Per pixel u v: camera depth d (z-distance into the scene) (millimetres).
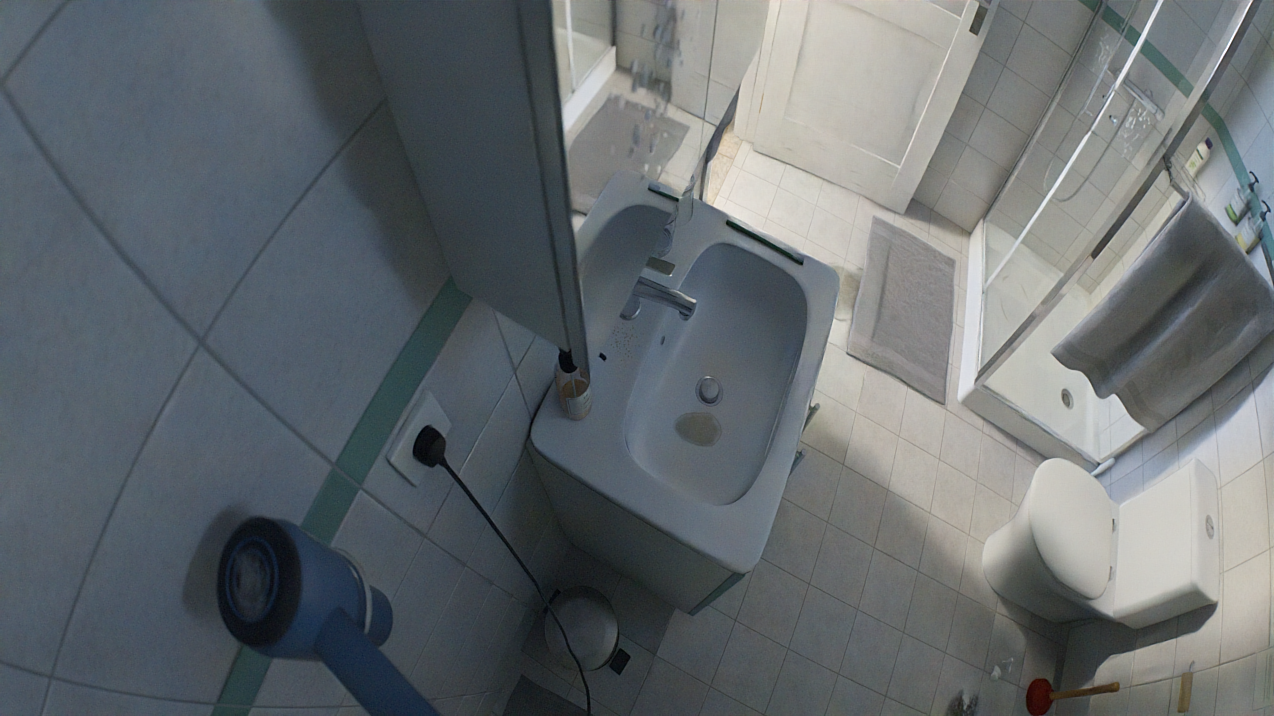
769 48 2003
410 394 526
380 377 466
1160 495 992
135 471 225
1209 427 922
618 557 1294
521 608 1309
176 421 253
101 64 138
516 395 804
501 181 355
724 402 1054
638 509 833
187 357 251
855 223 2214
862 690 1406
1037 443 1696
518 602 1258
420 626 733
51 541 160
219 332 273
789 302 1069
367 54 313
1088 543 1119
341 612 319
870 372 1891
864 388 1862
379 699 275
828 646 1475
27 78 99
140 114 172
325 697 515
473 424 695
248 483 333
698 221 1089
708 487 973
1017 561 1308
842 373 1890
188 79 193
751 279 1102
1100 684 1094
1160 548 922
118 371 200
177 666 278
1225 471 799
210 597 310
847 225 2207
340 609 322
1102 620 1220
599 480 854
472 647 1019
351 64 304
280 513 377
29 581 142
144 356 218
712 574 910
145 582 242
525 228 384
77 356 170
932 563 1568
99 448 194
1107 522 1139
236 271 273
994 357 1610
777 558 1606
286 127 273
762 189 2289
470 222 421
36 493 149
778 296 1086
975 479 1691
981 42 1465
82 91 133
